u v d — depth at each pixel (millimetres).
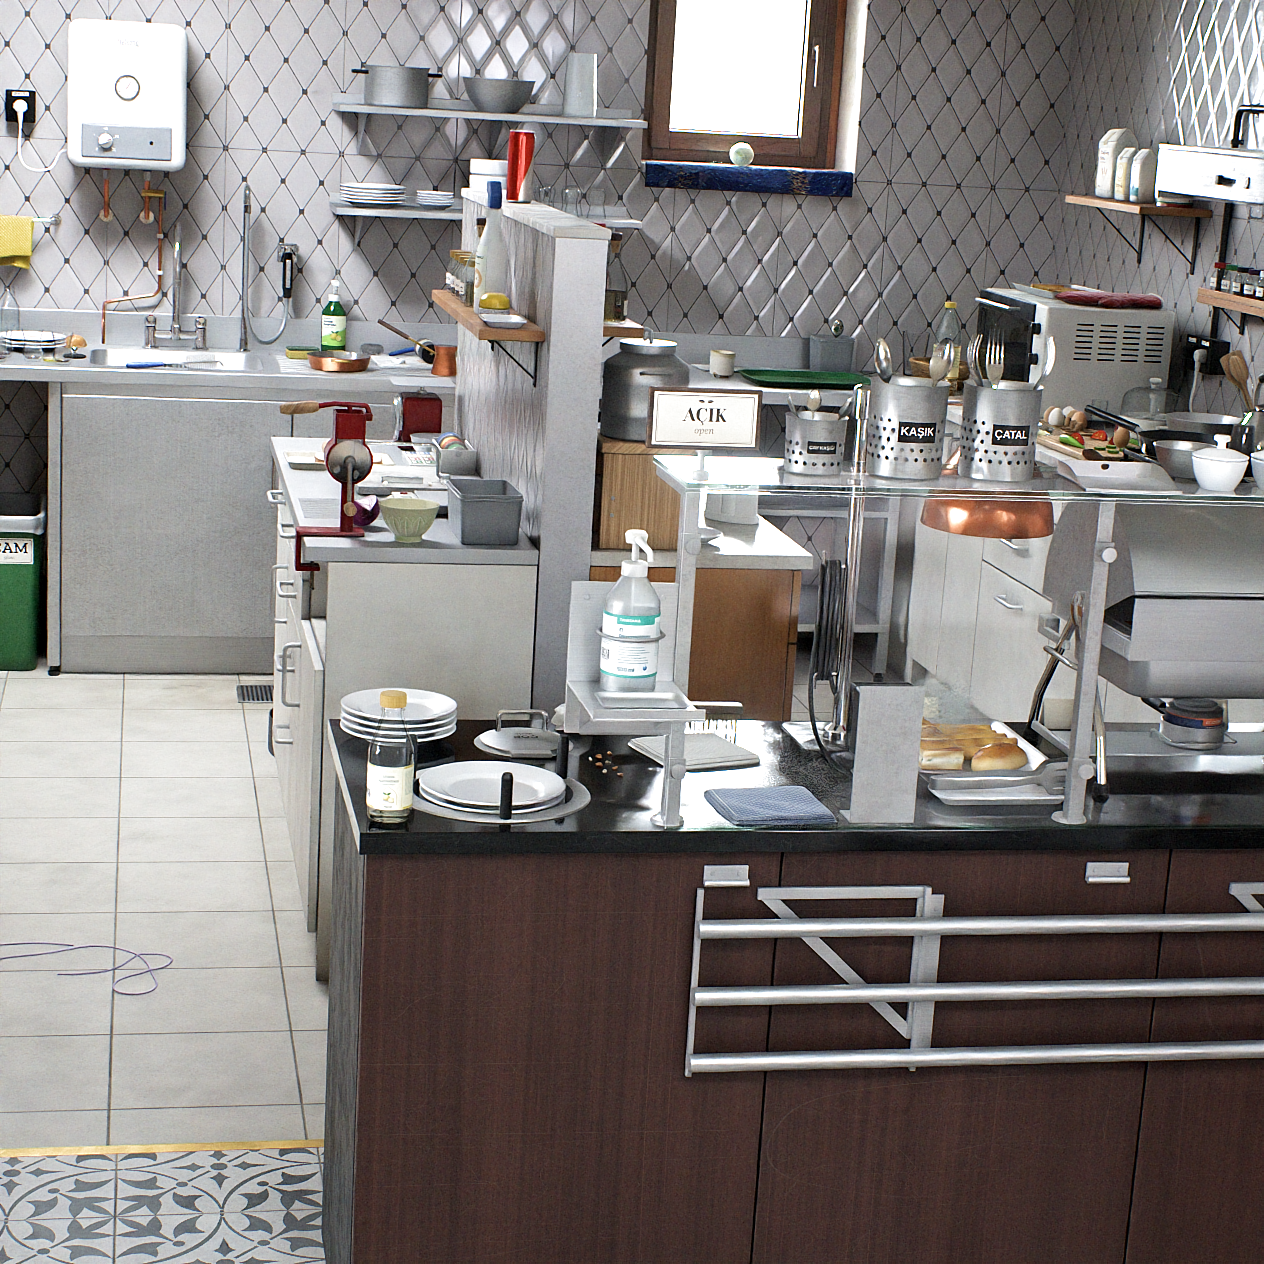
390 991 3133
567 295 4527
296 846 5063
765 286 7691
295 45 7238
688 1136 3266
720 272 7652
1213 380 6646
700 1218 3298
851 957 3251
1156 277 7028
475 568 4618
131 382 6766
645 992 3204
